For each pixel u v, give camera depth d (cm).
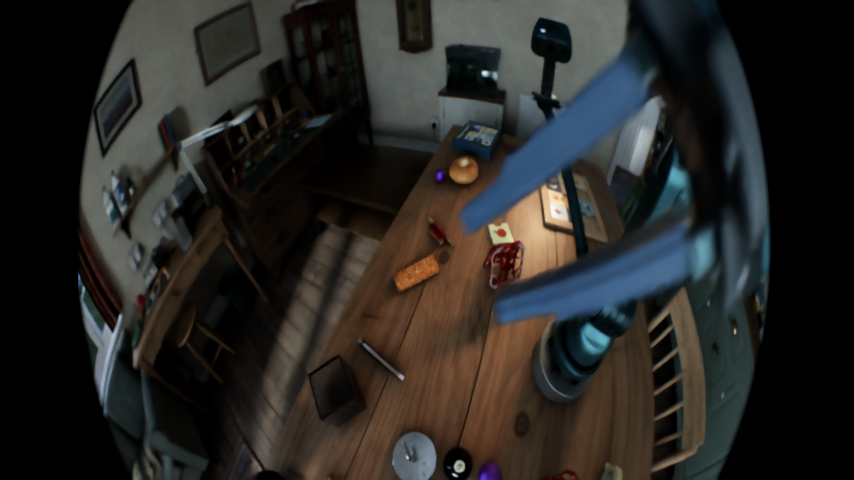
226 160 118.5
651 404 24.0
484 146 86.5
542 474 25.6
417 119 229.3
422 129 234.3
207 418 76.3
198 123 86.3
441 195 74.9
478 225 10.1
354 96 241.9
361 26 183.1
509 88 169.0
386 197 129.4
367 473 29.2
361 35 189.8
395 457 30.3
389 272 56.9
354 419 35.5
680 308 26.4
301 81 171.0
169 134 58.7
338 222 164.1
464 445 31.8
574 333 28.0
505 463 28.6
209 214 89.2
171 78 49.8
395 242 63.2
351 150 176.1
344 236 178.3
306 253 169.9
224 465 61.2
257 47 114.1
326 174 155.8
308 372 110.2
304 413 35.4
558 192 70.7
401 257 59.7
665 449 39.6
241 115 82.2
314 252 169.9
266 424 87.0
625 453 21.0
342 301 140.2
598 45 105.0
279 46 135.8
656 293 108.5
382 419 35.6
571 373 28.4
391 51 191.7
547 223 62.0
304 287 148.7
